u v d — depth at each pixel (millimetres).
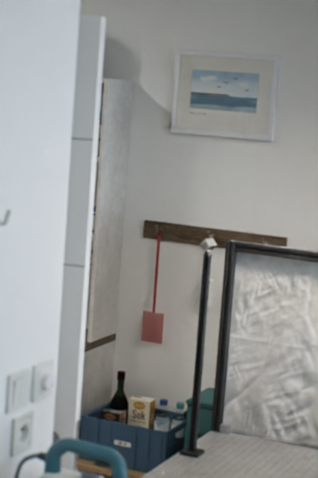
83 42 2772
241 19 4515
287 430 3813
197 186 4648
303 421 3791
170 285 4733
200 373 3578
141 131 4725
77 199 2817
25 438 2542
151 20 4666
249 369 3846
